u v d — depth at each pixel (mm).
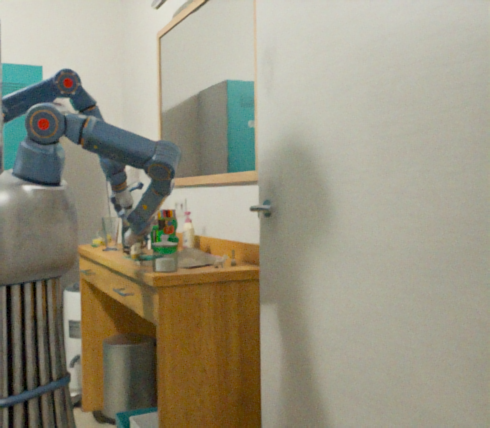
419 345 1245
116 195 2169
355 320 1434
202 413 1939
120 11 3965
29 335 1706
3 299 1646
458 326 1151
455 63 1145
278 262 1751
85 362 3115
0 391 1632
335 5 1481
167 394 1889
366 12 1376
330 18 1501
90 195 3896
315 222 1577
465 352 1137
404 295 1282
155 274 1888
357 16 1406
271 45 1764
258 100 1840
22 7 3714
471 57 1111
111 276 2461
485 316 1094
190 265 2094
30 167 1685
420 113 1230
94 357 3134
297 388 1672
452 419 1169
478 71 1097
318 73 1552
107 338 3041
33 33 3742
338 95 1477
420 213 1235
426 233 1221
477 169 1104
